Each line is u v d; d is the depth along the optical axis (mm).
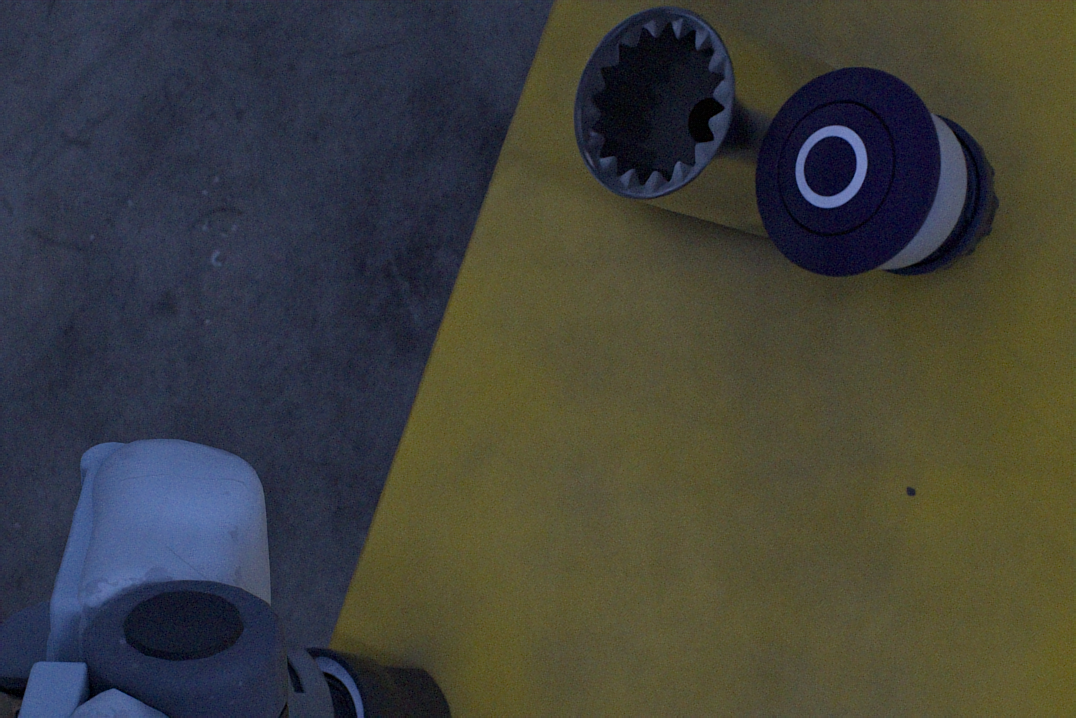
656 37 508
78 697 171
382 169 1883
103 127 2062
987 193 494
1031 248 504
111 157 2052
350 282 1888
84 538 187
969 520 505
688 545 543
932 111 520
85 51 2085
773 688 527
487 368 580
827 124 483
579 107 516
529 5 1820
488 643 571
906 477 514
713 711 535
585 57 573
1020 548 498
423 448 588
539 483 567
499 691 567
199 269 1980
